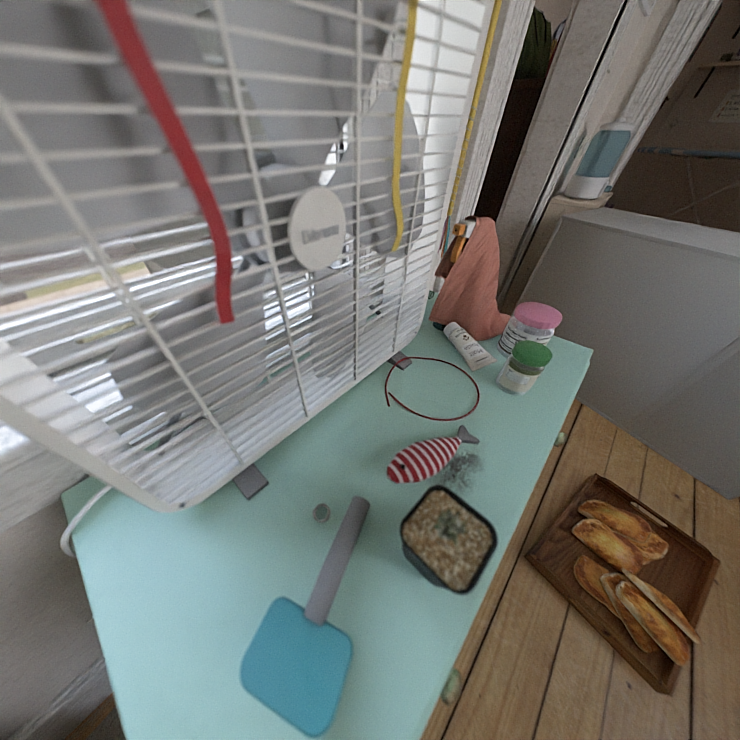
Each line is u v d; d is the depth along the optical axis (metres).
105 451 0.206
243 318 0.276
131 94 0.147
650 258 0.989
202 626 0.250
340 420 0.422
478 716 0.653
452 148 0.342
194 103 0.163
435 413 0.433
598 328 1.205
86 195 0.135
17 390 0.169
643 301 1.045
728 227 2.668
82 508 0.326
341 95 0.223
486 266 0.496
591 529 0.909
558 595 0.820
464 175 0.681
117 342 0.176
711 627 0.769
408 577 0.278
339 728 0.209
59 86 0.132
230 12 0.175
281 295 0.252
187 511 0.324
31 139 0.138
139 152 0.141
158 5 0.134
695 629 0.736
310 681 0.208
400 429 0.410
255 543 0.300
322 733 0.190
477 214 1.556
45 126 0.137
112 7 0.111
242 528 0.311
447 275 0.534
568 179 1.524
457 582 0.222
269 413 0.332
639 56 1.215
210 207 0.171
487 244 0.481
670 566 0.864
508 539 0.317
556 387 0.476
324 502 0.332
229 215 0.244
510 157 1.325
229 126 0.178
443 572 0.224
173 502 0.285
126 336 0.180
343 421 0.421
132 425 0.371
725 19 2.166
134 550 0.294
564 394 0.464
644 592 0.749
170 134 0.141
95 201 0.170
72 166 0.153
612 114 1.348
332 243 0.263
